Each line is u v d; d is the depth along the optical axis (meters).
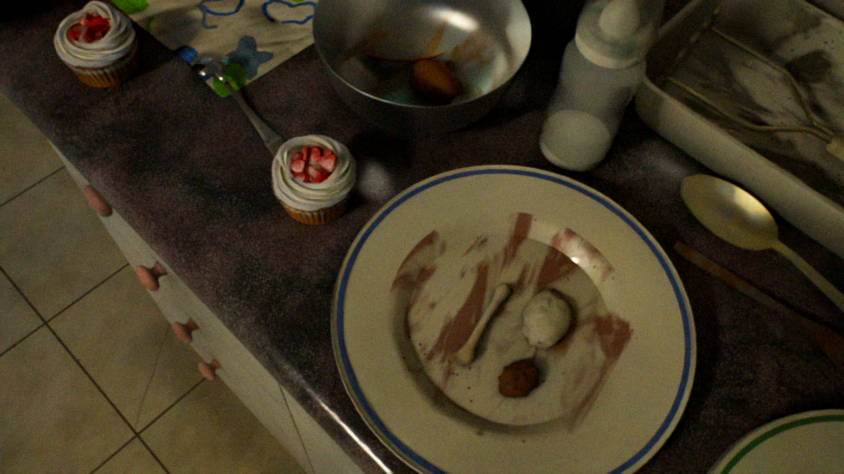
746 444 0.445
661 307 0.503
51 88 0.610
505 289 0.509
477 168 0.557
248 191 0.563
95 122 0.593
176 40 0.646
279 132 0.596
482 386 0.481
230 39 0.650
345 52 0.620
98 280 1.499
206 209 0.552
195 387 1.386
